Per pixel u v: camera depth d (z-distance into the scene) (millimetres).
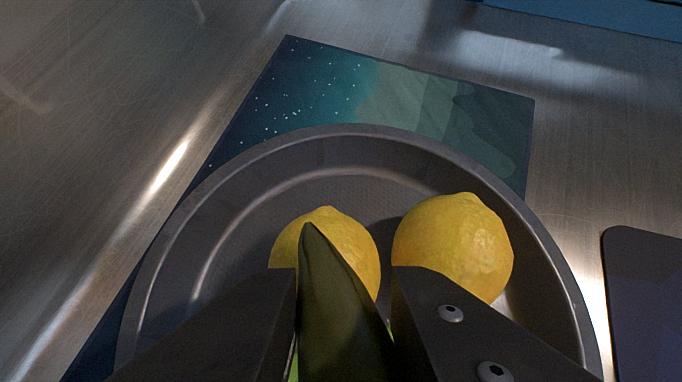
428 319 64
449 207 144
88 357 174
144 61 180
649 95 258
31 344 171
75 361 173
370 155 215
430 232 140
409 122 245
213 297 186
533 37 290
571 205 214
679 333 177
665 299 185
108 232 197
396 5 311
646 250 198
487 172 194
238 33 258
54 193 156
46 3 126
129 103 180
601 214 211
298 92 260
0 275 145
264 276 87
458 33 292
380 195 215
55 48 135
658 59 277
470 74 269
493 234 134
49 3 127
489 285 133
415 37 290
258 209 211
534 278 173
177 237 173
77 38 142
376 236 202
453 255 132
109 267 196
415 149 201
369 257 140
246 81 266
